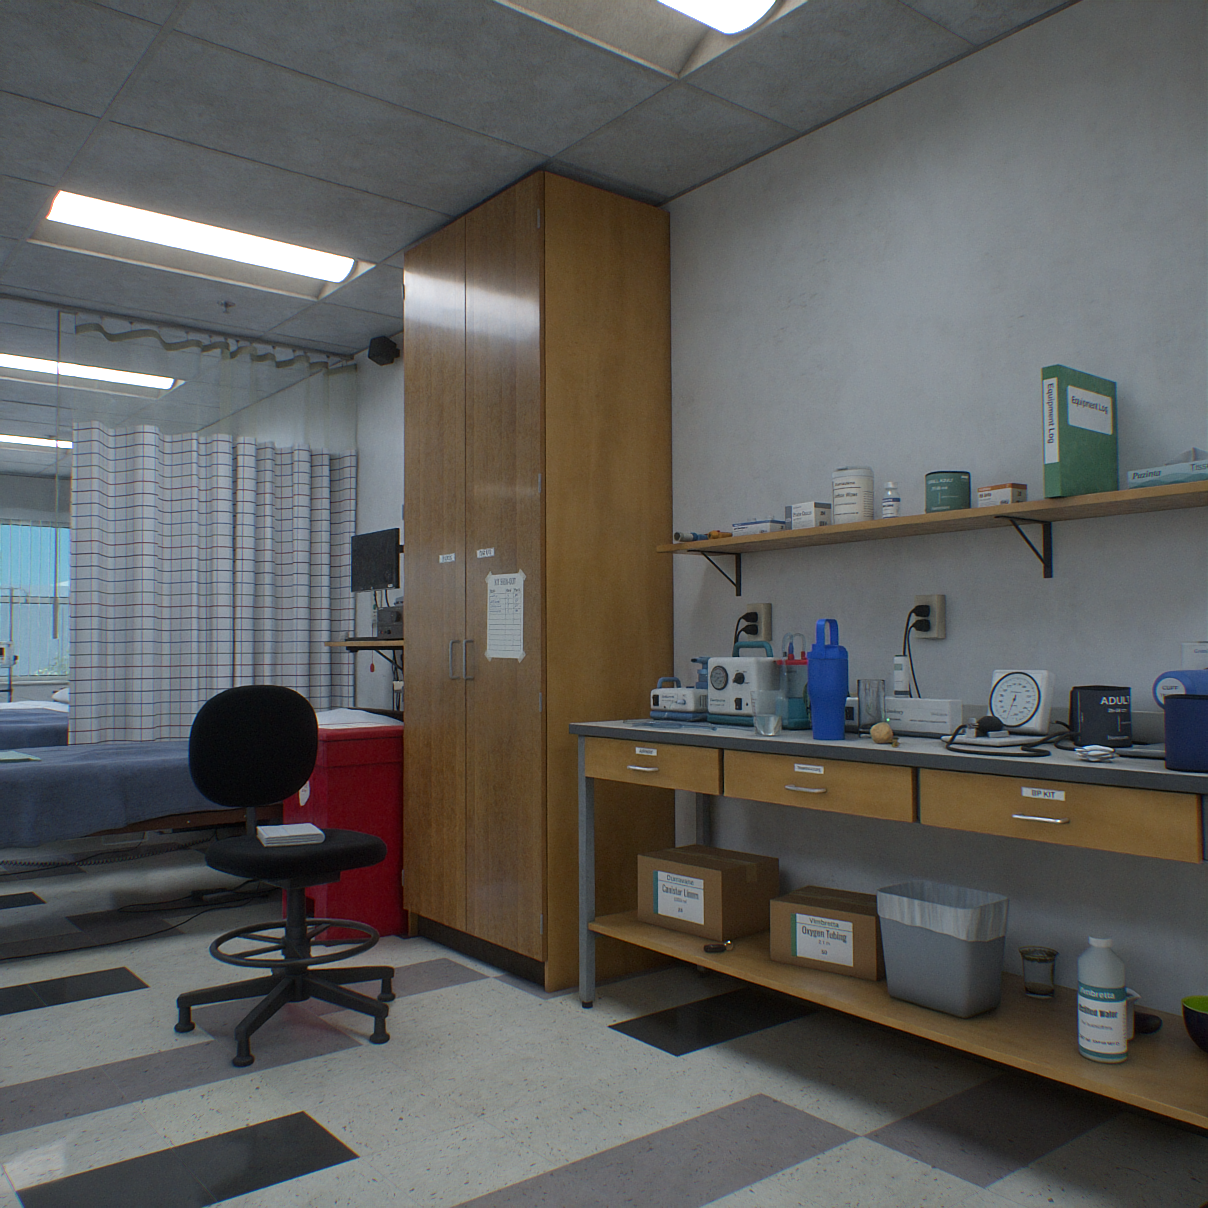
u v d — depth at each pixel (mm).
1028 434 2785
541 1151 2362
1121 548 2592
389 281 4719
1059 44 2737
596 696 3605
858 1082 2727
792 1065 2841
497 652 3672
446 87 3095
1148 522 2543
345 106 3202
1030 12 2747
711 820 3665
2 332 5436
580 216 3629
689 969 3699
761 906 3191
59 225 4232
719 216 3687
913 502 3055
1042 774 2128
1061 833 2105
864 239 3206
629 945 3658
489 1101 2626
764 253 3520
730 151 3507
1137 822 1991
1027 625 2777
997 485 2684
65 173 3630
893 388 3115
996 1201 2137
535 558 3507
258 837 3219
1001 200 2857
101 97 3141
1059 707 2706
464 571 3850
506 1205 2133
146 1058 2917
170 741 4989
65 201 3960
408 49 2898
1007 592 2823
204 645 5404
